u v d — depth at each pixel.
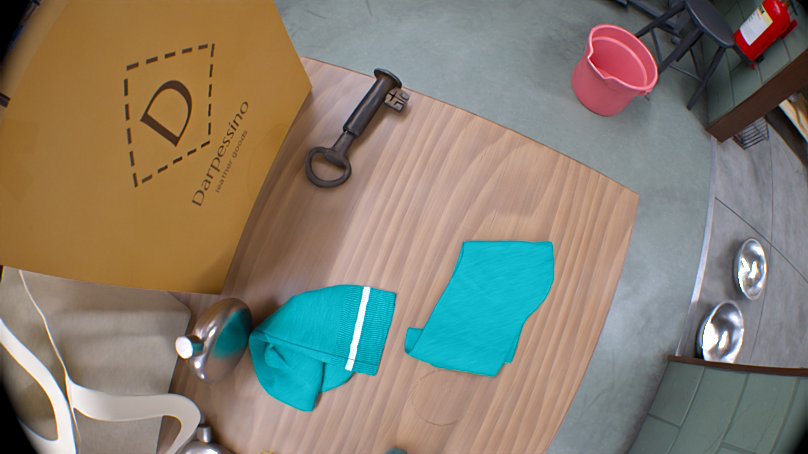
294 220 0.367
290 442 0.315
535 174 0.376
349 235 0.363
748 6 0.825
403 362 0.336
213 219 0.301
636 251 1.116
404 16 1.330
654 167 1.185
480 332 0.333
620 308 1.074
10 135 0.070
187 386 0.325
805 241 1.104
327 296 0.334
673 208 1.149
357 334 0.331
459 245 0.360
